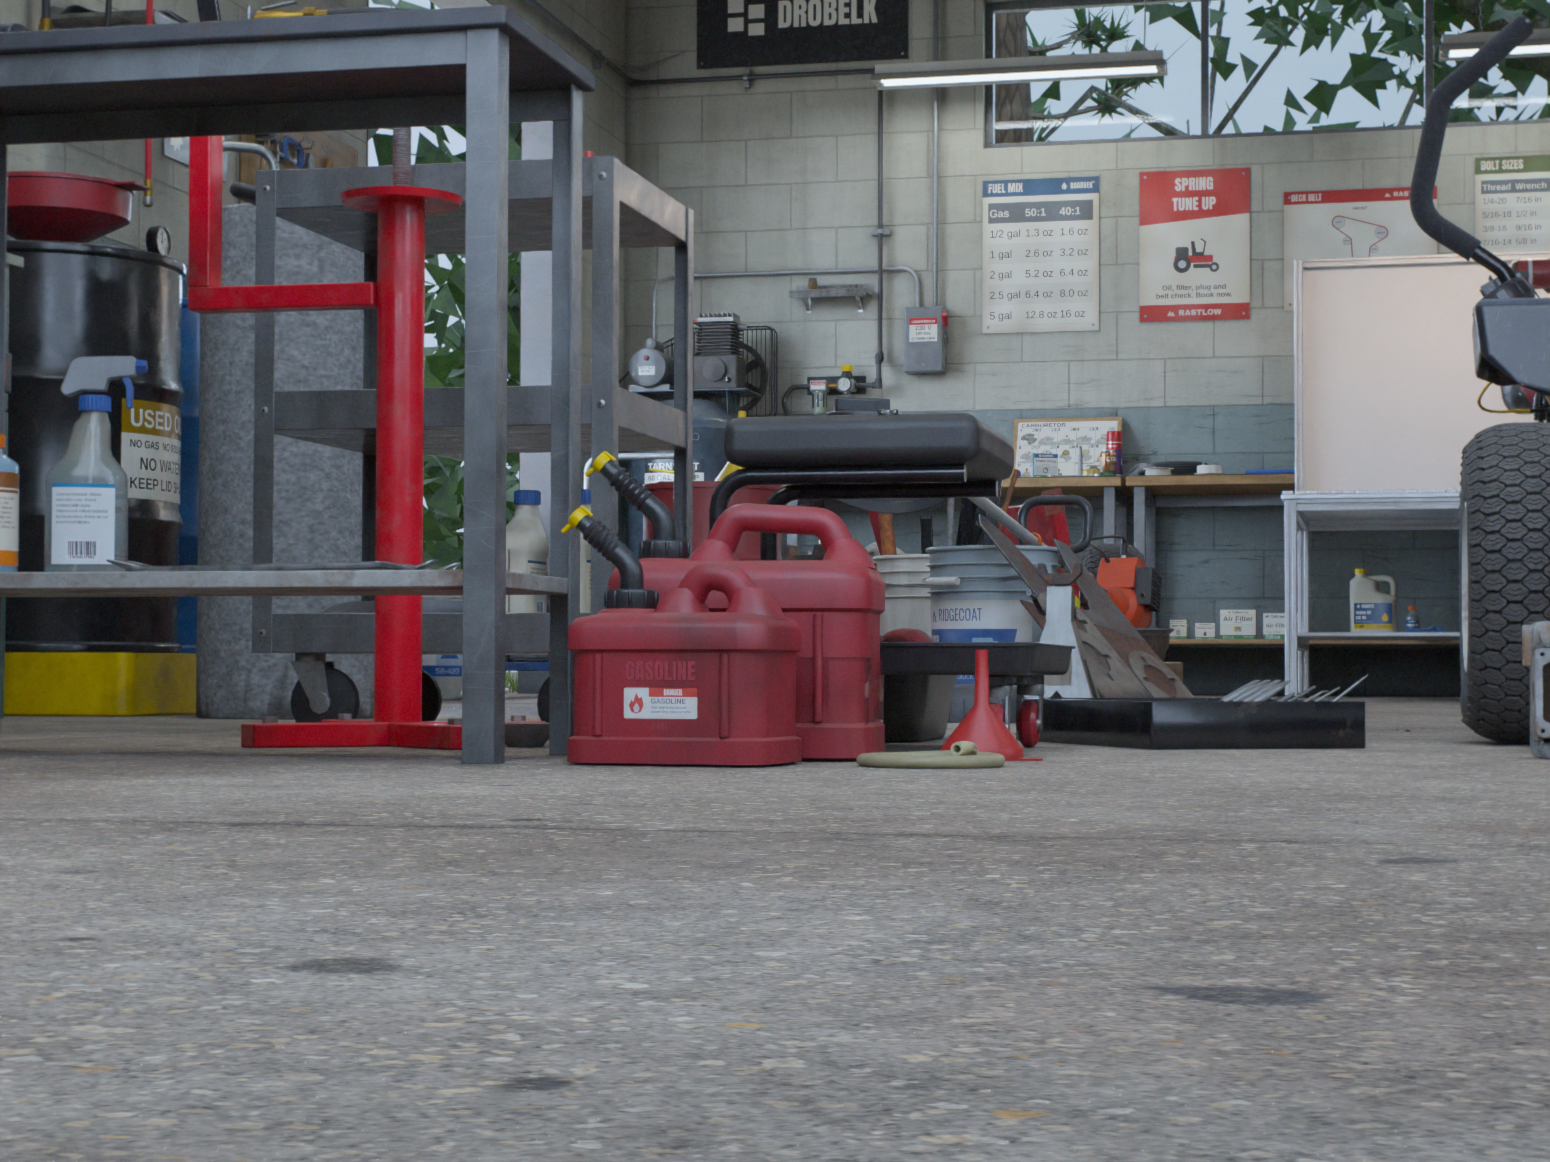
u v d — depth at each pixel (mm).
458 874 1219
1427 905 1075
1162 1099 584
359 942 914
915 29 11244
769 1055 648
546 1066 629
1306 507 8657
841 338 11270
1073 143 11147
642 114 11510
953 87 11198
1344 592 10751
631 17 11537
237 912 1027
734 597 2631
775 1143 528
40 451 5406
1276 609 10811
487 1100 580
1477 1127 551
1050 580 5008
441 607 3681
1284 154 10870
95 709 5272
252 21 2724
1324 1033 692
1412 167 10750
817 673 2743
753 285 11368
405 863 1287
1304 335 9947
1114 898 1101
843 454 3048
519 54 2793
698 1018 717
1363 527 9823
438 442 3825
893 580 6089
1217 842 1466
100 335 5463
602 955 874
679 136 11468
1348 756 2985
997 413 11104
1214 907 1061
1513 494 3389
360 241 3923
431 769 2503
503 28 2681
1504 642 3371
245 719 4988
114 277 5487
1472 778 2376
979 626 5608
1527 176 10640
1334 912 1041
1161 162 10984
